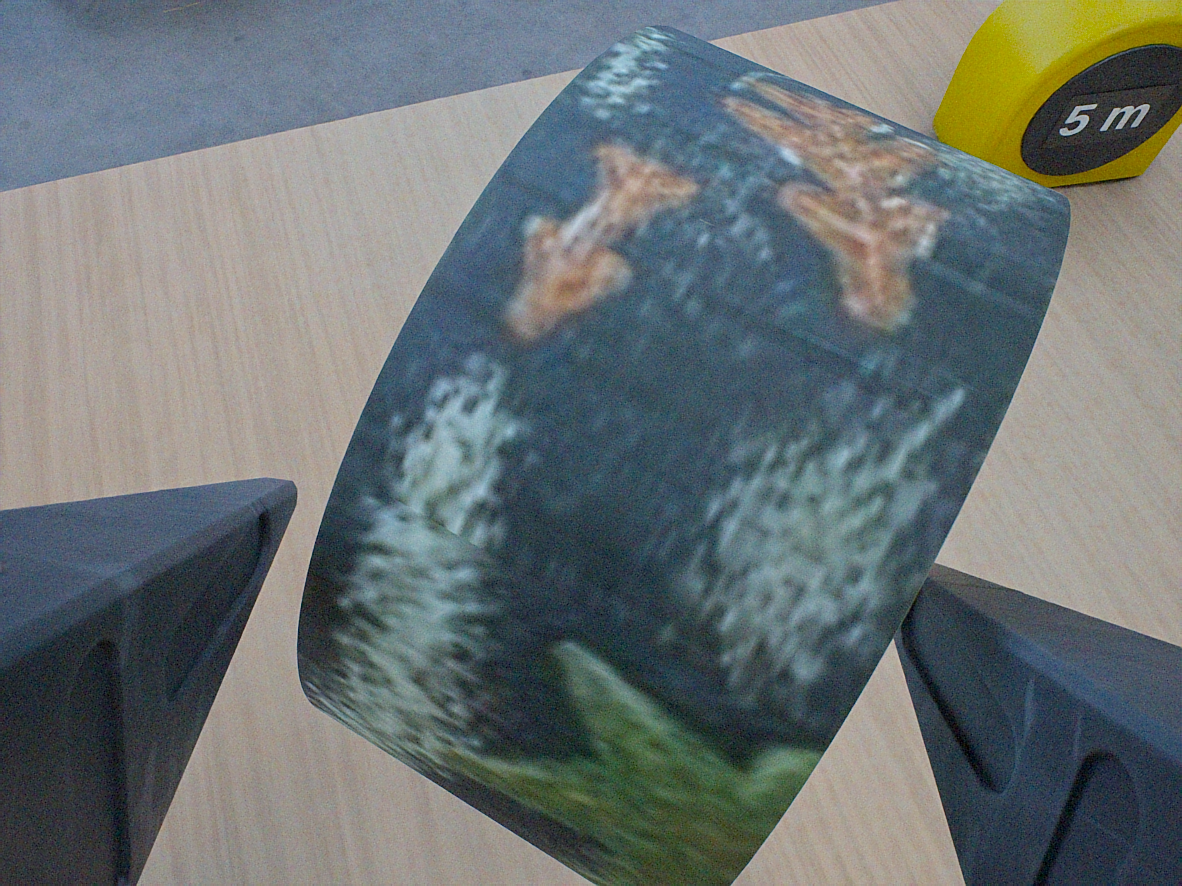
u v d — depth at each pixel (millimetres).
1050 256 88
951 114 331
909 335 81
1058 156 318
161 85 1588
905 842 229
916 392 79
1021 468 281
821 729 78
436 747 99
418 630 90
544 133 90
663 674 82
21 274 313
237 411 288
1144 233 328
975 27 382
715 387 81
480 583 86
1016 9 298
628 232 85
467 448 84
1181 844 54
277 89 1586
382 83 1596
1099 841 63
